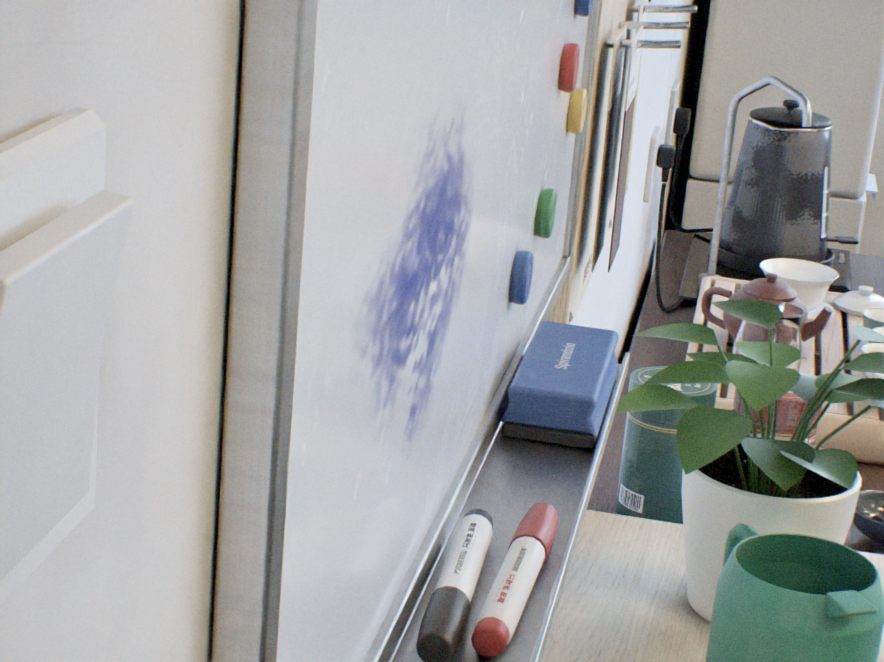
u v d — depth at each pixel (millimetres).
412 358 726
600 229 1375
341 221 563
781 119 2623
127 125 396
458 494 878
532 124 1007
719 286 2440
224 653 521
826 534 1419
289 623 569
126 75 391
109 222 334
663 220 3077
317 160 521
